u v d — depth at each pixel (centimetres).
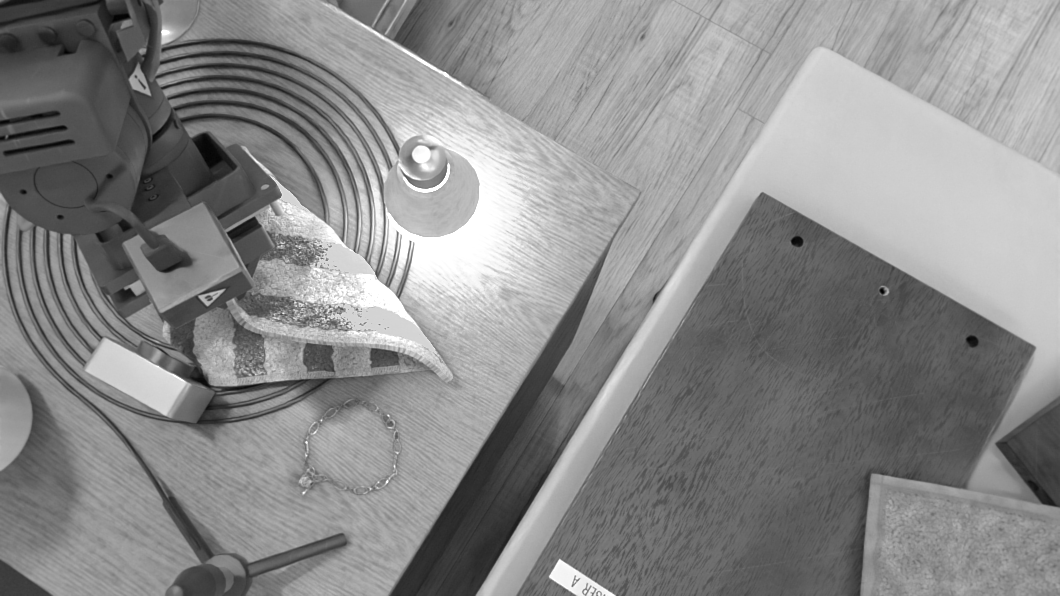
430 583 130.8
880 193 64.4
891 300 61.3
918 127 65.3
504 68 145.5
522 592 58.0
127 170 43.9
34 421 60.8
